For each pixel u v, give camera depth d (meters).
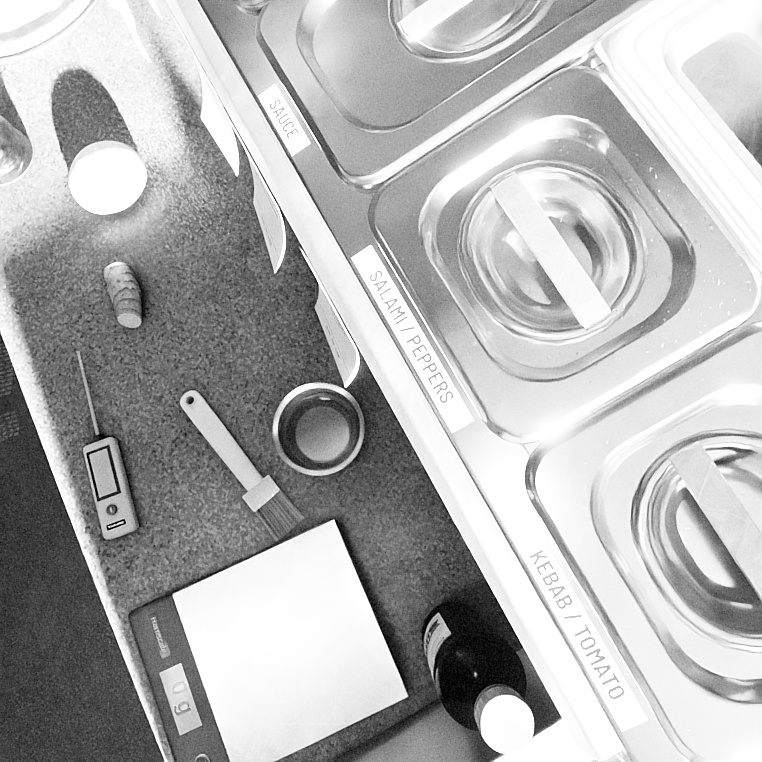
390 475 0.638
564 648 0.299
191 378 0.674
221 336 0.686
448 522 0.624
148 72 0.787
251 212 0.726
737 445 0.281
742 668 0.269
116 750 1.362
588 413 0.303
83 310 0.700
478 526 0.322
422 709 0.573
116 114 0.771
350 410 0.640
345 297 0.360
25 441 1.561
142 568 0.622
